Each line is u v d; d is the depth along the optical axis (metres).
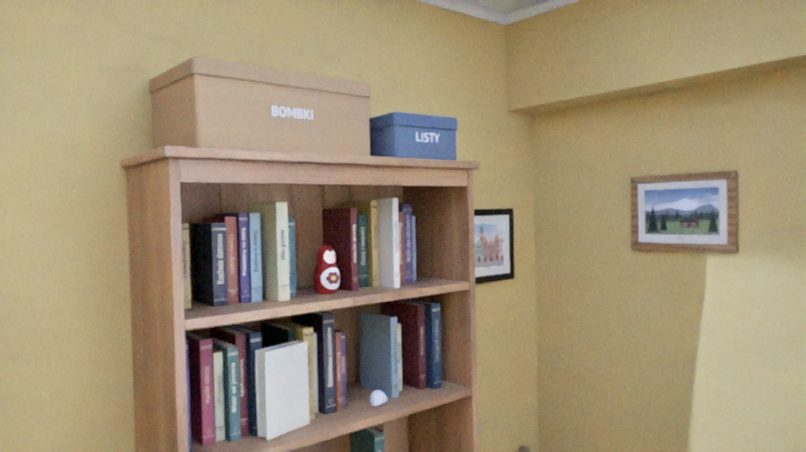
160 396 1.158
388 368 1.525
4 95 1.154
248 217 1.302
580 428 2.076
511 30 2.079
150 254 1.178
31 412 1.184
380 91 1.742
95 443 1.258
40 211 1.193
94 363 1.257
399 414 1.431
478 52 2.008
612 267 1.962
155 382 1.179
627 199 1.913
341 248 1.477
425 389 1.586
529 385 2.186
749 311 1.644
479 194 2.013
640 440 1.905
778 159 1.578
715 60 1.560
